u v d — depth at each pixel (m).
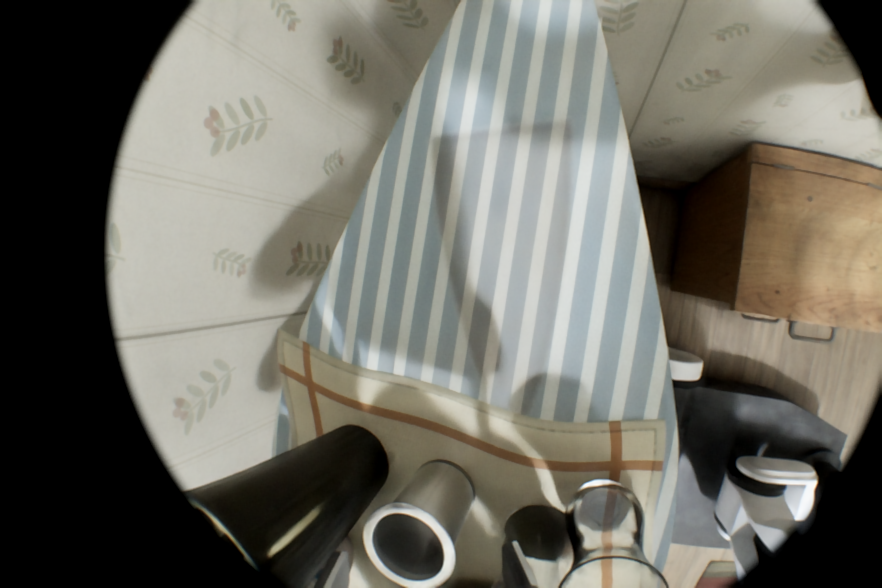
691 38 0.389
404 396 0.270
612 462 0.238
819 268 0.570
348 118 0.462
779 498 0.636
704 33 0.375
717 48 0.395
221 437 0.322
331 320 0.286
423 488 0.221
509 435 0.252
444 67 0.276
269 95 0.332
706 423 0.844
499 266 0.260
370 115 0.509
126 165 0.206
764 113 0.518
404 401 0.269
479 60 0.270
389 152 0.282
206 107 0.268
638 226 0.243
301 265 0.420
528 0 0.265
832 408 0.918
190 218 0.272
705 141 0.679
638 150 0.803
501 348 0.258
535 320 0.254
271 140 0.346
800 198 0.582
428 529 0.242
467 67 0.272
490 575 0.250
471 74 0.271
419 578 0.193
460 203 0.268
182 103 0.245
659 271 1.043
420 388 0.267
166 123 0.235
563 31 0.259
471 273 0.264
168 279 0.258
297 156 0.386
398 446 0.269
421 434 0.266
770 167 0.594
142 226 0.230
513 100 0.264
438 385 0.266
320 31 0.379
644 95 0.550
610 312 0.244
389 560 0.201
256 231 0.346
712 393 0.845
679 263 0.983
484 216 0.264
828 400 0.923
